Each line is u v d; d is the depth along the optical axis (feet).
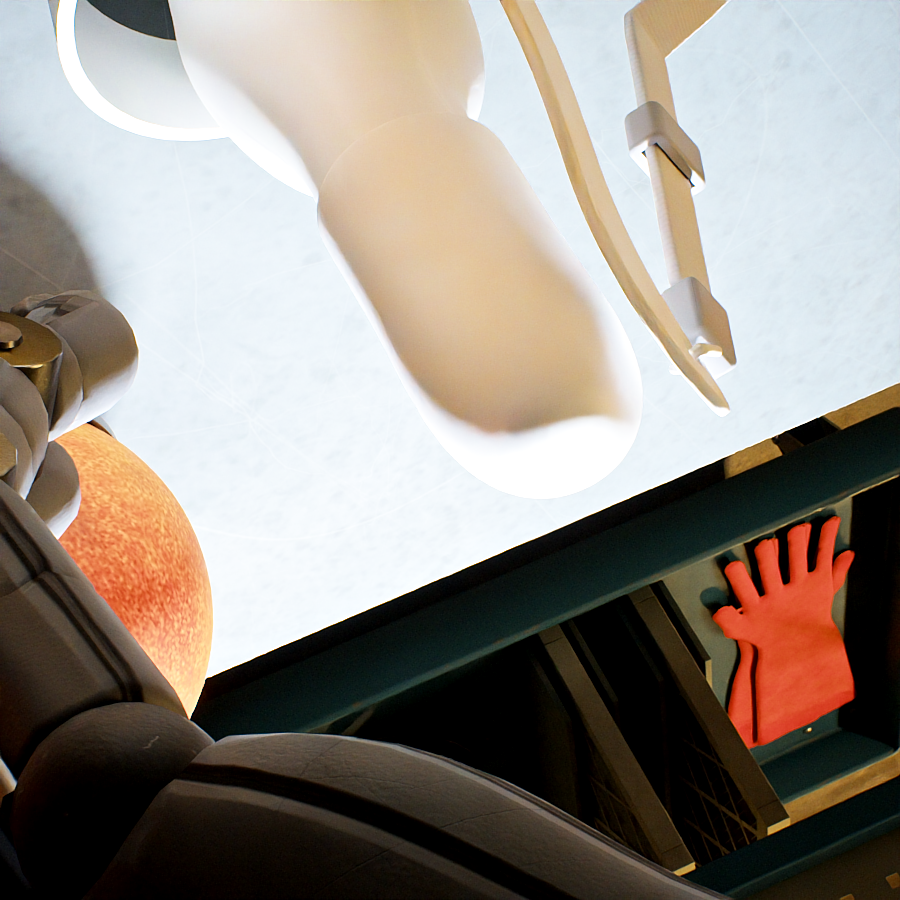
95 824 0.448
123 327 0.667
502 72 1.527
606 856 0.424
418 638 5.990
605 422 1.080
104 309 0.665
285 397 1.680
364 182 1.139
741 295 1.820
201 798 0.439
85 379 0.647
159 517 1.462
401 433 1.769
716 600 6.583
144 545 1.435
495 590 6.054
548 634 6.270
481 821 0.425
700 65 1.602
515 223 1.113
